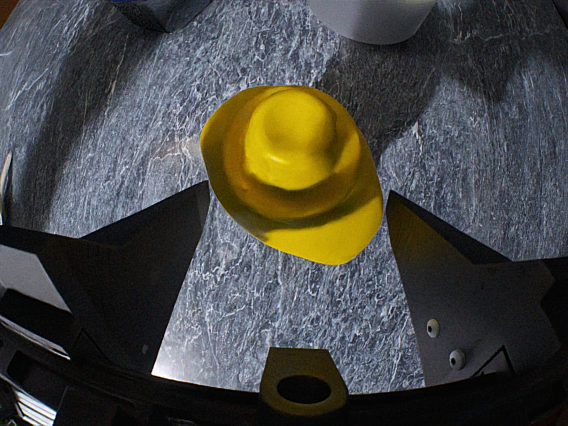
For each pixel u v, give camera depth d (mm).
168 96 251
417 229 86
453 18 252
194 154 250
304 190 75
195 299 247
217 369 245
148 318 73
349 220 100
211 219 248
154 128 251
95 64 253
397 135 249
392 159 249
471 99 250
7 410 184
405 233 94
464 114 249
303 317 246
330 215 93
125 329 62
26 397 214
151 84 252
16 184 251
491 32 252
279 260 247
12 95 254
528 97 249
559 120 249
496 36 251
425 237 81
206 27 253
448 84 250
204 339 246
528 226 246
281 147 57
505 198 247
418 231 86
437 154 248
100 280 52
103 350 51
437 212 247
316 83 250
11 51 257
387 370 244
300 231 94
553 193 247
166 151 250
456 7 252
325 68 251
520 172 247
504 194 247
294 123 59
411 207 93
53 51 255
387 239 247
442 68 250
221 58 252
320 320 246
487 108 249
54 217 249
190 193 96
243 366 245
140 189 249
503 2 253
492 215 247
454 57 251
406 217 93
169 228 82
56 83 253
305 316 246
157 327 78
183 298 247
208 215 248
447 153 248
